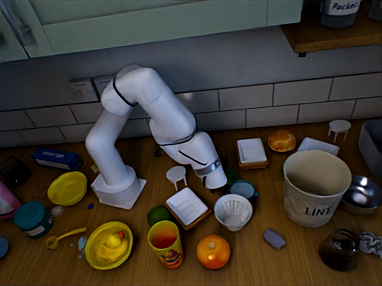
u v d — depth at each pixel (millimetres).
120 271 764
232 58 924
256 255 737
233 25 551
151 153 1100
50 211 962
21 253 857
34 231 865
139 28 566
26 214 863
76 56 952
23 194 1045
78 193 936
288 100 1014
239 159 953
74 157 1073
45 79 1024
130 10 550
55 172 1108
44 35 588
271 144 987
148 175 1015
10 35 592
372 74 924
